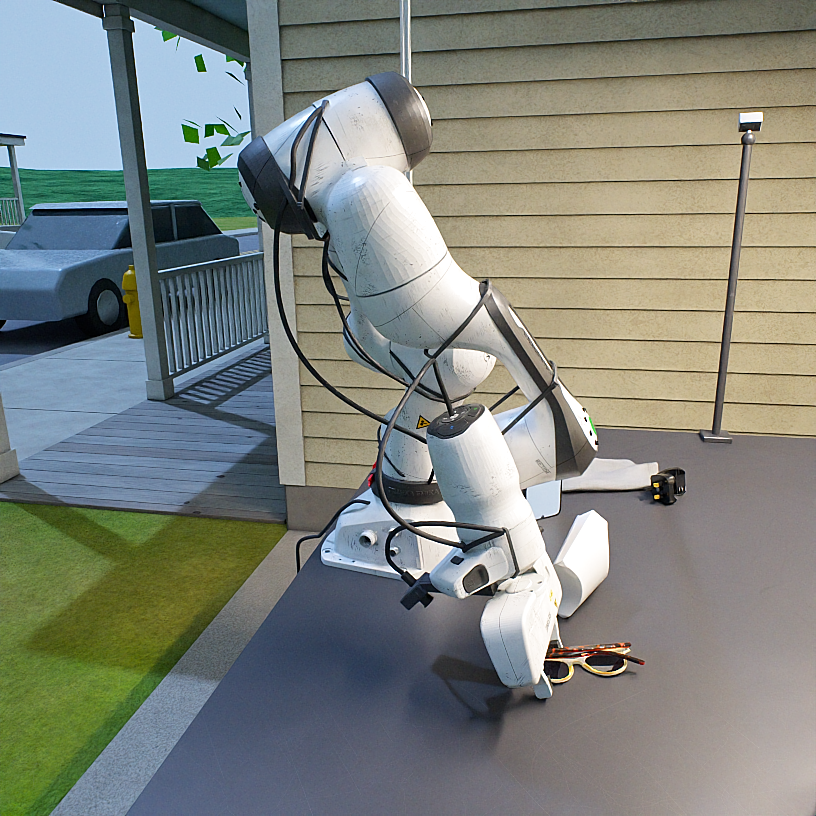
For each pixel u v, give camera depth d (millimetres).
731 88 2314
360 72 2533
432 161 2568
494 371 2734
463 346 775
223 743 747
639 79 2364
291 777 702
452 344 771
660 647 894
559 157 2478
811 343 2469
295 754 731
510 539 764
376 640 917
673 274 2500
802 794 673
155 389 5094
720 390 1609
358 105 744
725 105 2325
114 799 1721
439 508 1073
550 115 2450
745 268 2449
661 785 686
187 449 4097
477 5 2395
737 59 2286
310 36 2535
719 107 2330
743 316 2498
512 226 2572
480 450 762
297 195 744
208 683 2129
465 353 947
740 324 2505
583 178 2474
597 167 2459
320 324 2819
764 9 2237
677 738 745
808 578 1048
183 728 1949
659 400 2639
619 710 786
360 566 1083
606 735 750
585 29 2351
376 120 744
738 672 845
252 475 3697
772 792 676
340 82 2553
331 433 2938
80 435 4370
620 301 2563
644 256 2509
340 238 725
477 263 2631
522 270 2603
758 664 859
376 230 706
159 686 2119
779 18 2233
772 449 1575
